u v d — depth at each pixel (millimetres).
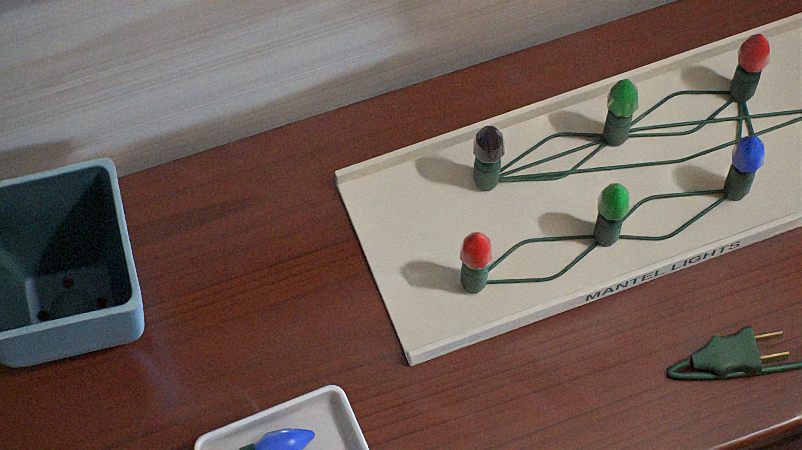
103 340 955
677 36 1086
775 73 1071
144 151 1067
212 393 993
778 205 1035
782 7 1094
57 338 933
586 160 1045
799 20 1074
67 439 983
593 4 1101
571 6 1094
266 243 1031
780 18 1091
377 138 1058
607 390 993
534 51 1082
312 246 1030
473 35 1083
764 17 1091
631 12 1128
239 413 988
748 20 1090
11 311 993
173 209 1040
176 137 1066
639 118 1055
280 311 1013
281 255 1027
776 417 986
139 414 988
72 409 990
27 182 949
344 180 1038
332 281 1021
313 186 1045
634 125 1057
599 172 1044
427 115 1064
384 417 987
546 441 981
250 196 1043
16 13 900
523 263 1021
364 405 990
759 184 1041
